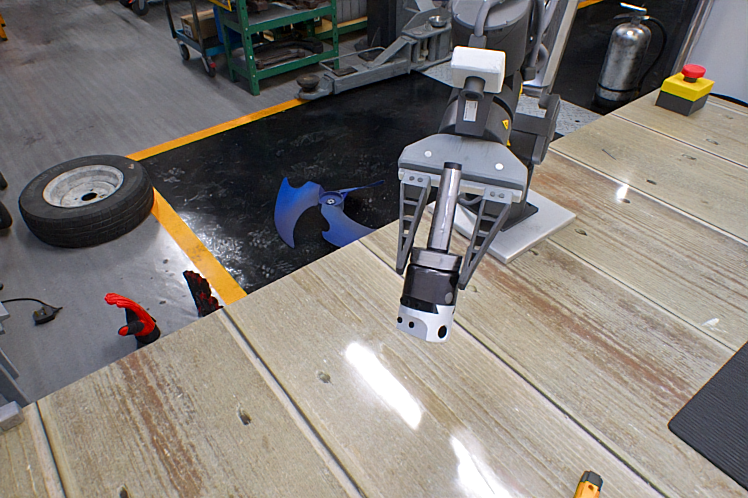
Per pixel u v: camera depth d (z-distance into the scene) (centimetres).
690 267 68.3
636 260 69.4
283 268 180.9
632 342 58.9
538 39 42.8
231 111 274.4
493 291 65.3
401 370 56.4
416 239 73.3
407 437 50.4
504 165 40.1
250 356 58.1
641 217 76.6
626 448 49.3
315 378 55.7
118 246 191.0
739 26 99.9
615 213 77.4
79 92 295.1
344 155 238.6
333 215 184.7
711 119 99.7
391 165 231.5
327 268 69.0
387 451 49.4
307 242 191.5
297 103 280.8
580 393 53.9
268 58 293.8
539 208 76.4
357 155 238.5
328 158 236.8
